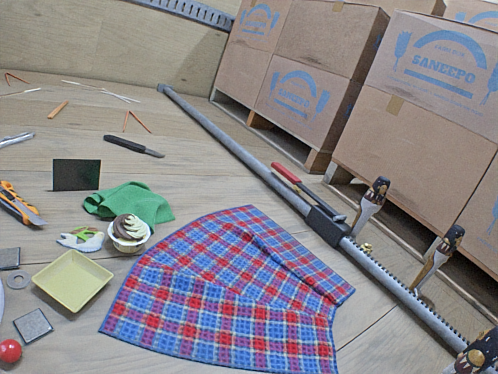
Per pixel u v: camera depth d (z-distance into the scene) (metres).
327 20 1.032
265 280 0.488
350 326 0.446
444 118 0.703
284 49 1.242
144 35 1.447
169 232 0.520
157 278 0.401
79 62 1.322
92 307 0.318
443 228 0.705
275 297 0.457
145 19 1.397
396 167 0.831
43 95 0.932
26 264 0.325
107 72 1.445
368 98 0.908
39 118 0.743
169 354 0.301
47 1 1.052
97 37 1.306
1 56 1.053
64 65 1.282
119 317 0.320
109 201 0.482
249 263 0.517
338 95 1.009
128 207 0.515
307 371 0.338
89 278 0.350
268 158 1.139
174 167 0.775
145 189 0.574
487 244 0.600
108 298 0.341
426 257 0.742
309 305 0.463
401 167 0.817
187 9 1.479
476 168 0.632
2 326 0.234
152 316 0.342
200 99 1.795
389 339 0.438
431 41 0.710
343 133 0.996
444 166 0.707
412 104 0.782
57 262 0.336
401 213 1.116
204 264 0.473
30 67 1.176
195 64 1.726
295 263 0.558
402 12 0.777
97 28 1.279
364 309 0.498
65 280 0.329
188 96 1.761
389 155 0.851
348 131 0.978
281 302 0.450
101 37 1.318
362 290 0.552
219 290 0.411
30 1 1.002
